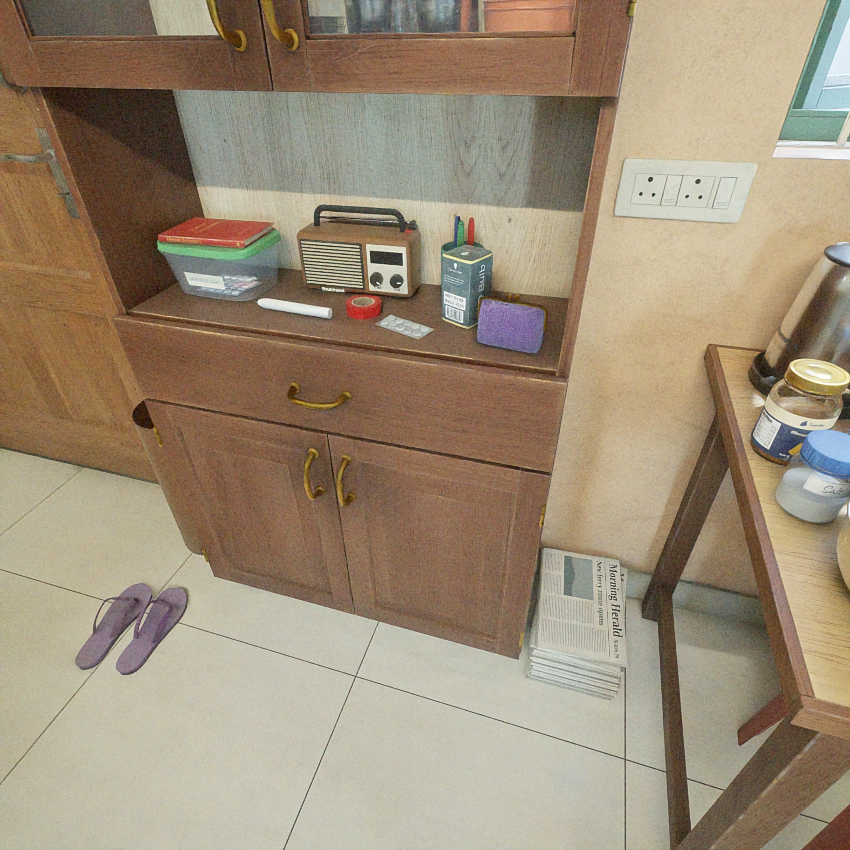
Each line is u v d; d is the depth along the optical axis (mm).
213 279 960
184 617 1368
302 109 923
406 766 1085
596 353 1043
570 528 1335
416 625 1229
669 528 1241
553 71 546
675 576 1230
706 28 725
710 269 896
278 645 1302
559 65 542
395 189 955
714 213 840
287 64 617
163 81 672
